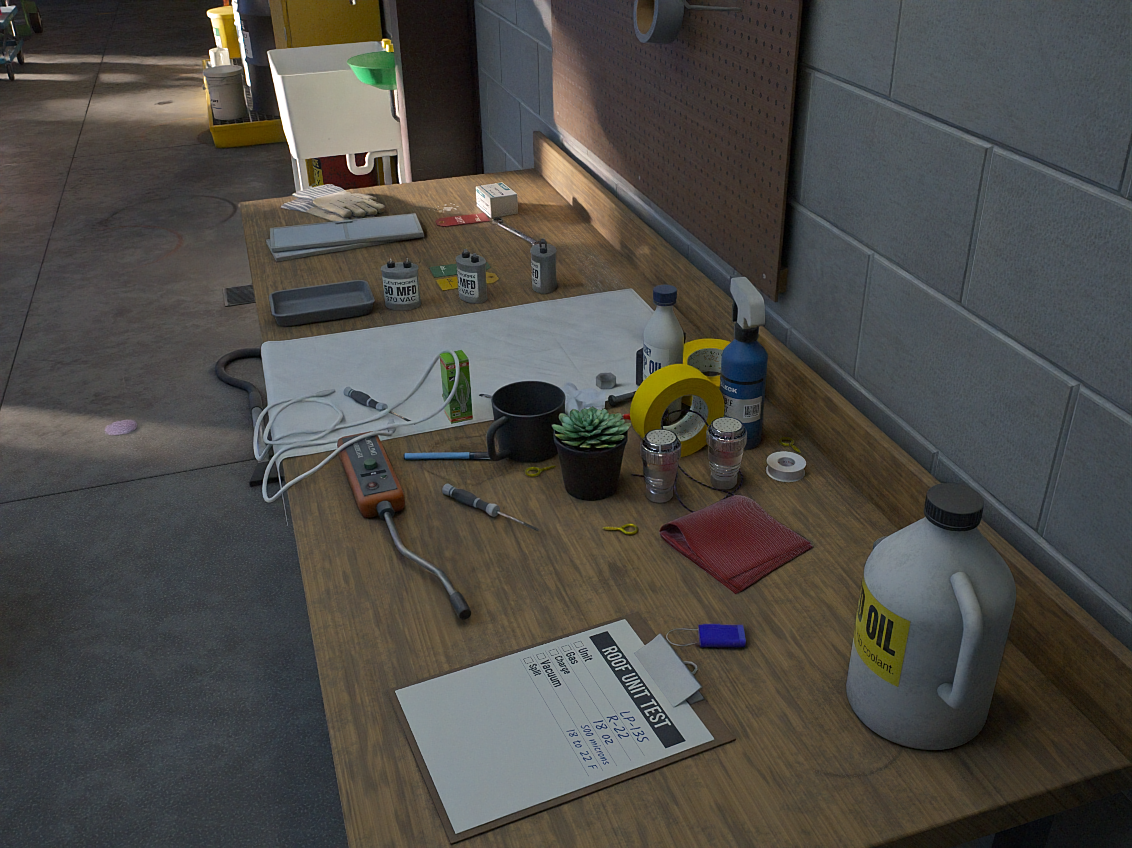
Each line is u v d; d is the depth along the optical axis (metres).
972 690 1.073
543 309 2.098
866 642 1.104
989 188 1.217
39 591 2.797
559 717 1.161
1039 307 1.171
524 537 1.454
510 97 3.181
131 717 2.402
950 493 1.047
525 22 2.896
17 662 2.564
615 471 1.512
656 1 1.791
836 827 1.035
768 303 1.798
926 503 1.047
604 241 2.417
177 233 5.140
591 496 1.521
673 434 1.487
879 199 1.432
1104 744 1.116
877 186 1.431
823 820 1.042
